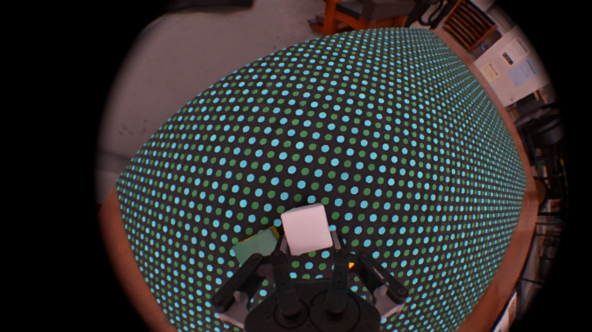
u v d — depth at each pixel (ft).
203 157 0.712
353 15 2.067
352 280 0.710
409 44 1.194
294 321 0.180
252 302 0.606
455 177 0.930
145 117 0.860
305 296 0.241
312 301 0.230
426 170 0.895
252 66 0.868
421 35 1.323
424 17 6.531
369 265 0.338
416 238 0.802
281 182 0.758
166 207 0.613
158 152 0.655
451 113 1.057
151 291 0.446
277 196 0.742
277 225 0.716
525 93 2.061
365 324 0.180
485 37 4.927
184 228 0.618
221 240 0.651
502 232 0.946
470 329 0.706
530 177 1.299
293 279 0.287
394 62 1.065
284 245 0.412
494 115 1.270
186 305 0.504
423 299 0.730
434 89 1.081
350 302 0.231
